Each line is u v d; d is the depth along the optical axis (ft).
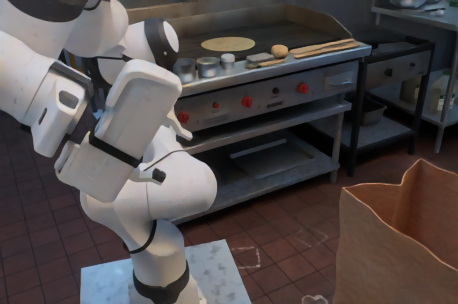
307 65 7.175
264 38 8.349
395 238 1.728
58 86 1.674
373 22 11.222
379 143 9.691
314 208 8.751
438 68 13.251
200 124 6.985
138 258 2.888
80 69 14.647
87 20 2.428
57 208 8.986
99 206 2.640
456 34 12.792
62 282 7.203
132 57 3.076
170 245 2.898
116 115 1.839
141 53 3.065
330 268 7.313
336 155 9.122
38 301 6.867
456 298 1.569
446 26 9.311
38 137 1.631
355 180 9.584
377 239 1.850
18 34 1.813
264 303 6.712
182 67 6.252
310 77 7.680
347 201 1.954
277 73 6.949
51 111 1.599
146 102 1.831
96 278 3.693
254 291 6.925
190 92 6.340
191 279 3.239
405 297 1.803
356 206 1.906
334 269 7.290
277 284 7.039
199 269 3.751
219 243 4.032
